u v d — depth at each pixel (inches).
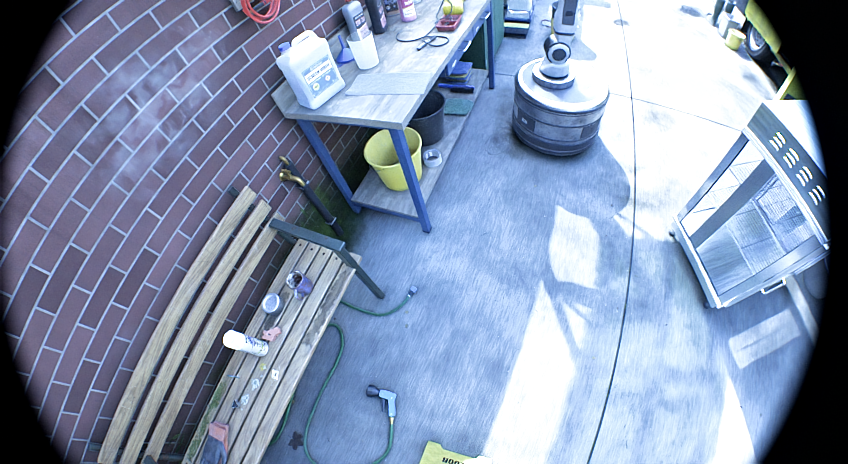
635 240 58.81
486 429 47.82
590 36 101.88
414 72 46.07
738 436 34.13
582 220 63.91
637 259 56.72
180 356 37.22
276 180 52.77
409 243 69.81
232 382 43.77
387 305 63.39
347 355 59.52
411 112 41.78
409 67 47.42
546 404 47.76
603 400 45.60
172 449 40.29
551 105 60.30
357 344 60.33
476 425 48.52
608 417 43.90
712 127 68.98
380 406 53.30
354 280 67.82
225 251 46.23
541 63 62.70
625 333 50.36
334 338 61.85
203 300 40.01
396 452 48.48
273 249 56.62
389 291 64.89
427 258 67.04
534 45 103.05
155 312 36.10
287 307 49.17
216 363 48.51
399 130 44.20
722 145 65.24
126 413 29.71
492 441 46.55
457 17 54.02
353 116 43.13
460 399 51.40
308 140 57.24
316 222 66.76
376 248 70.86
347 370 57.94
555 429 45.22
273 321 47.66
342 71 51.34
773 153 26.90
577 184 68.75
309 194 59.87
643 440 40.12
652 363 46.27
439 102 72.17
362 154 75.80
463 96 83.26
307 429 52.70
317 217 66.61
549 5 121.57
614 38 99.24
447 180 76.76
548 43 56.61
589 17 110.81
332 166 62.13
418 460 47.13
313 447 51.03
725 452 33.70
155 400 33.66
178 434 40.27
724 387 39.61
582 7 117.08
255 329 47.54
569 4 47.16
